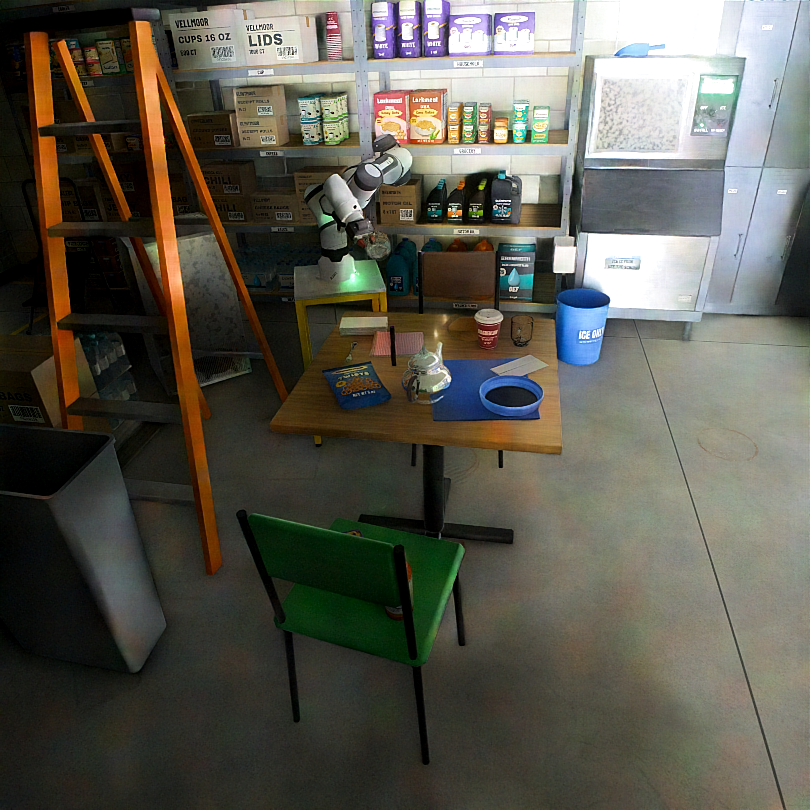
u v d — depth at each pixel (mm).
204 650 1897
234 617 2006
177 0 3318
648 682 1740
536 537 2270
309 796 1509
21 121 4496
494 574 2124
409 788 1518
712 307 3934
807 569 2068
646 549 2192
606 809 1451
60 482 1746
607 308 3267
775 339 3592
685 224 3214
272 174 4368
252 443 2874
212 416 3095
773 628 1872
